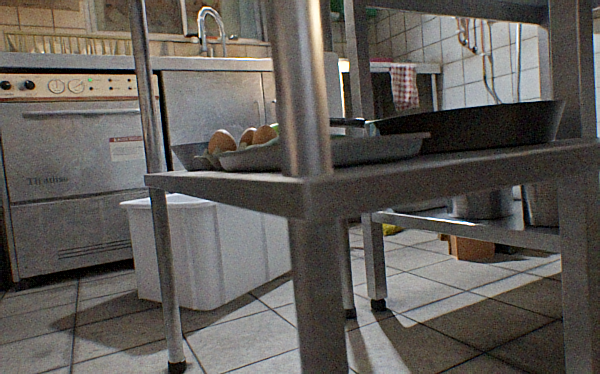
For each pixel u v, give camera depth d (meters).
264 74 1.971
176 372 0.831
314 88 0.235
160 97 1.850
